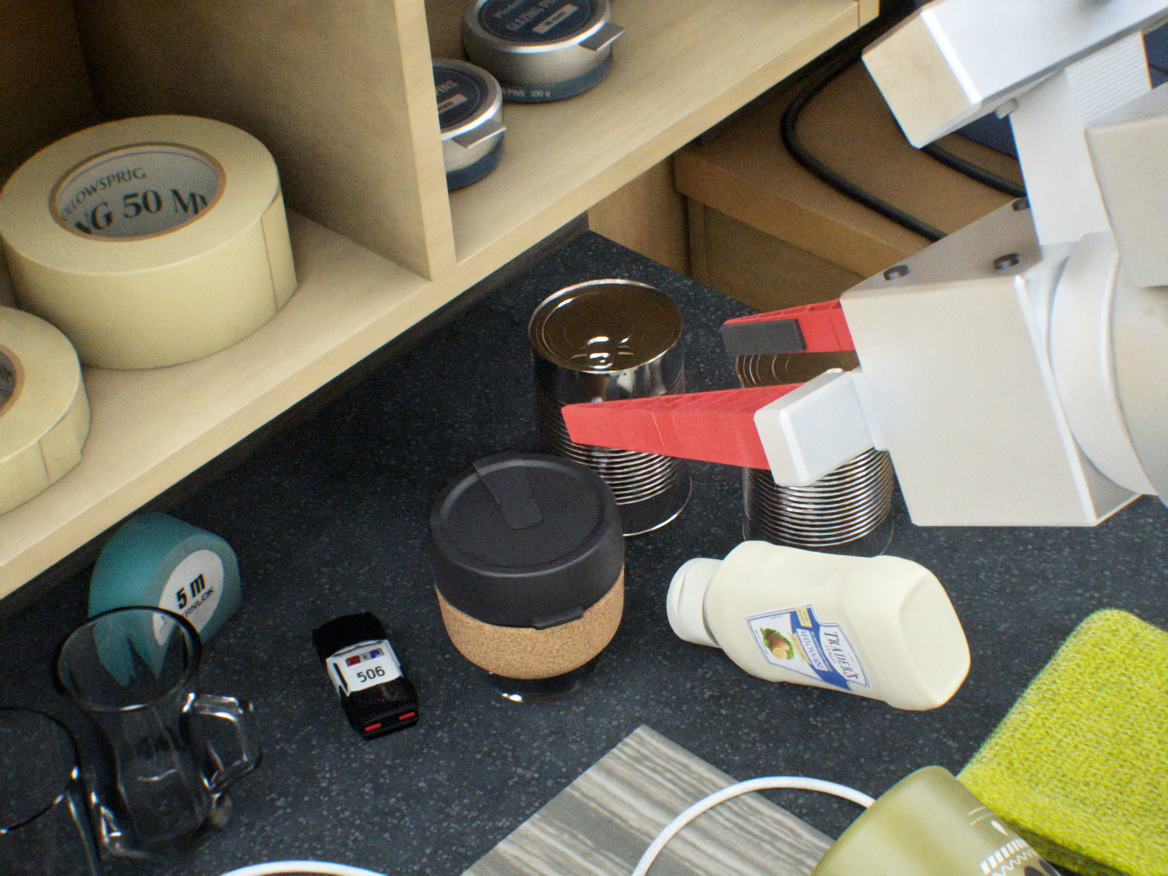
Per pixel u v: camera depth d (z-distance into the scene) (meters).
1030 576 1.310
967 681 1.257
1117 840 1.157
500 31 1.227
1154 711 1.217
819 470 0.636
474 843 1.200
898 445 0.638
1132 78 0.595
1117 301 0.558
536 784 1.225
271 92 1.141
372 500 1.388
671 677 1.273
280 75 1.129
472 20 1.234
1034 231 0.626
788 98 1.658
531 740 1.247
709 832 1.192
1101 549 1.321
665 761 1.227
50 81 1.230
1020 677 1.257
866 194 1.559
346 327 1.111
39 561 1.024
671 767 1.224
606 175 1.192
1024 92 0.591
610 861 1.183
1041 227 0.607
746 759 1.228
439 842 1.202
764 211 1.595
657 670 1.277
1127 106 0.544
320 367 1.100
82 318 1.084
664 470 1.334
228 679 1.292
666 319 1.313
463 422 1.433
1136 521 1.335
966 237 0.645
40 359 1.066
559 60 1.217
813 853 1.178
